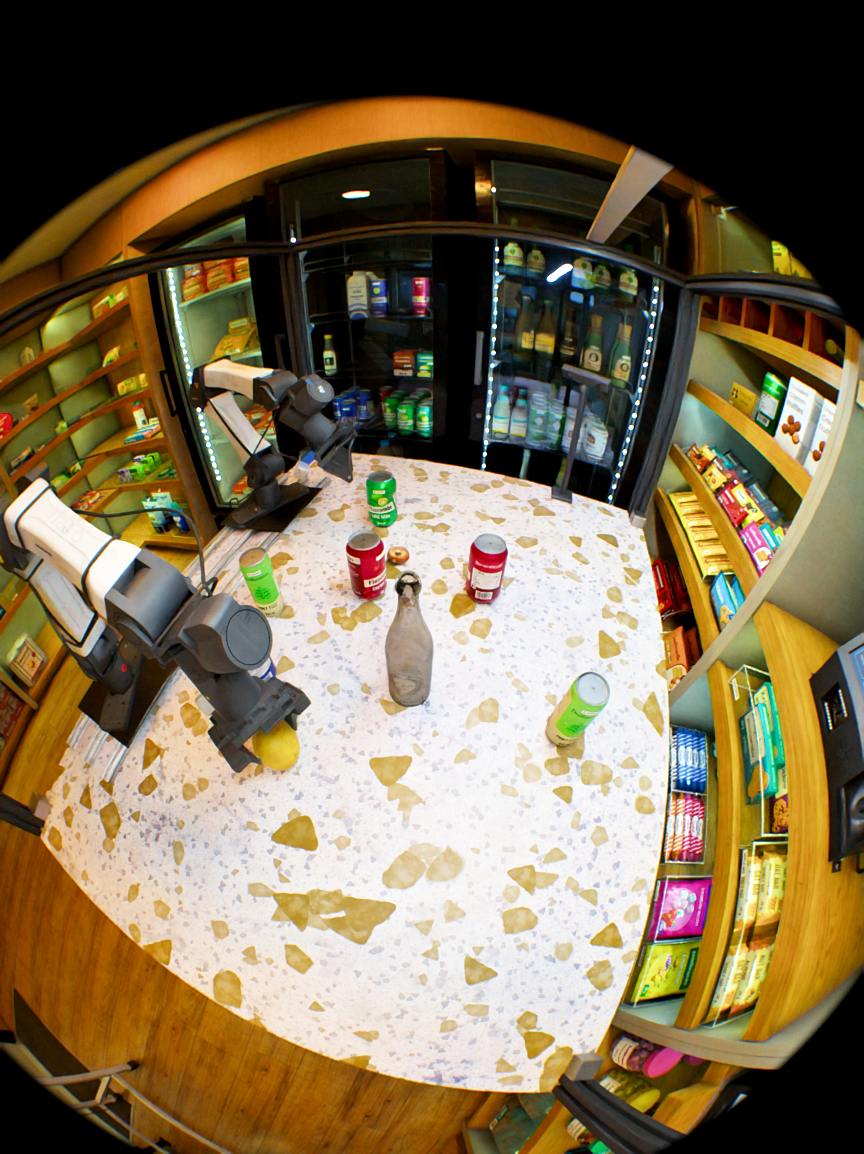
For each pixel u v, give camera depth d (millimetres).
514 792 487
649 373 641
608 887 391
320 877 426
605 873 404
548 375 1126
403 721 557
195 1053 539
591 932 356
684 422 673
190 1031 603
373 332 1165
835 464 157
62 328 743
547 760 511
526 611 675
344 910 400
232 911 389
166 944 341
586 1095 137
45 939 651
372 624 665
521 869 423
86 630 387
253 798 488
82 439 1401
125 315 873
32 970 498
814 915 113
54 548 233
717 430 629
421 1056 265
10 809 335
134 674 568
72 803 453
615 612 672
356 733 548
